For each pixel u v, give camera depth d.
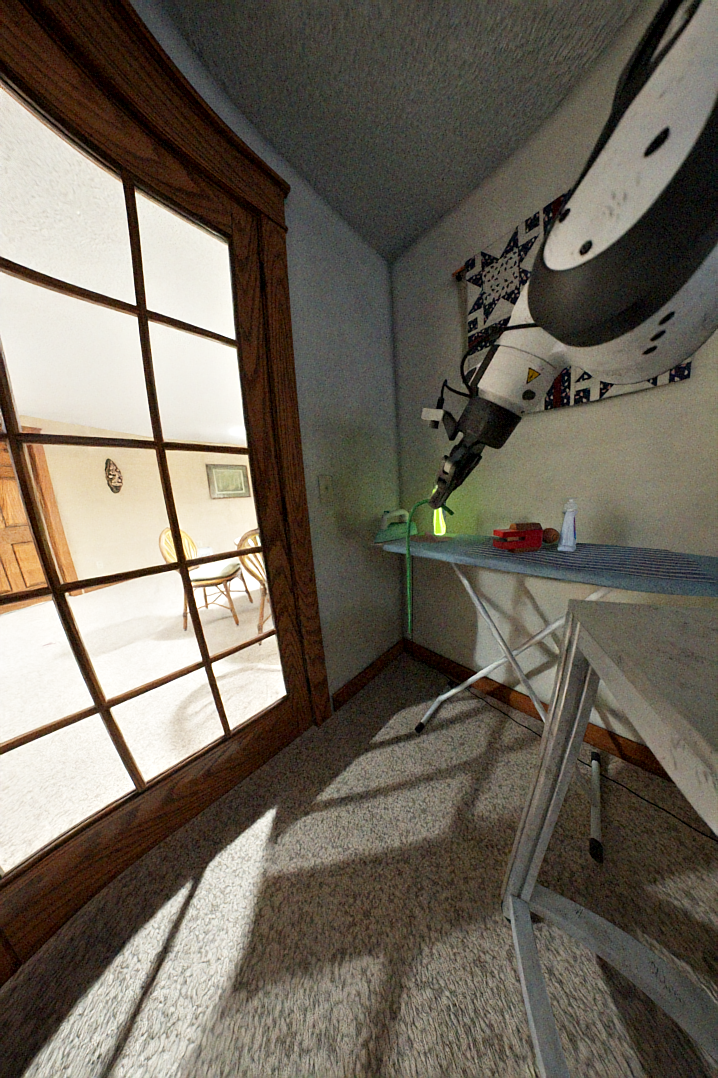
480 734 0.901
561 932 0.415
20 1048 0.376
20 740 0.395
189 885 0.503
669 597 0.612
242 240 0.614
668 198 0.090
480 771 0.764
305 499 0.846
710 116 0.083
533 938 0.359
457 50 0.501
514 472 0.873
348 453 1.000
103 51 0.390
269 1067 0.336
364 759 0.841
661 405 0.567
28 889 0.409
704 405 0.511
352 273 0.921
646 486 0.618
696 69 0.088
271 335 0.697
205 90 0.505
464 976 0.381
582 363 0.192
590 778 0.687
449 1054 0.335
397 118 0.592
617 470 0.660
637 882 0.464
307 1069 0.333
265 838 0.607
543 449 0.792
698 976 0.384
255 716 0.797
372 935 0.429
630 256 0.104
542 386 0.240
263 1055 0.342
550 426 0.765
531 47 0.506
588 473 0.713
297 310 0.767
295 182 0.699
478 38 0.491
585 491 0.727
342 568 1.033
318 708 0.974
